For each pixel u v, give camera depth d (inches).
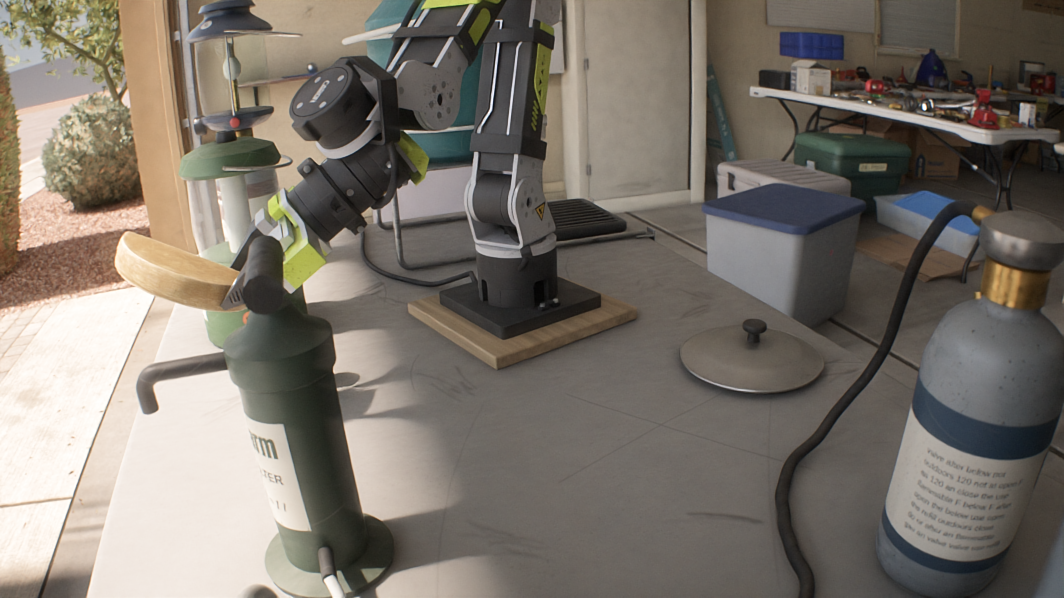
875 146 145.67
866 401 23.71
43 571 52.01
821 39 149.81
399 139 21.66
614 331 30.76
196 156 27.58
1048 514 16.26
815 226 85.73
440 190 148.45
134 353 98.54
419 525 18.96
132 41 111.85
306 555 16.19
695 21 151.00
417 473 21.36
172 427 24.01
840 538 17.12
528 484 20.65
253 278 13.00
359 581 16.42
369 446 22.87
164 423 24.27
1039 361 11.68
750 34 178.57
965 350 12.71
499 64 28.67
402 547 18.08
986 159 204.05
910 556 14.39
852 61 193.42
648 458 21.59
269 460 15.15
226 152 27.59
